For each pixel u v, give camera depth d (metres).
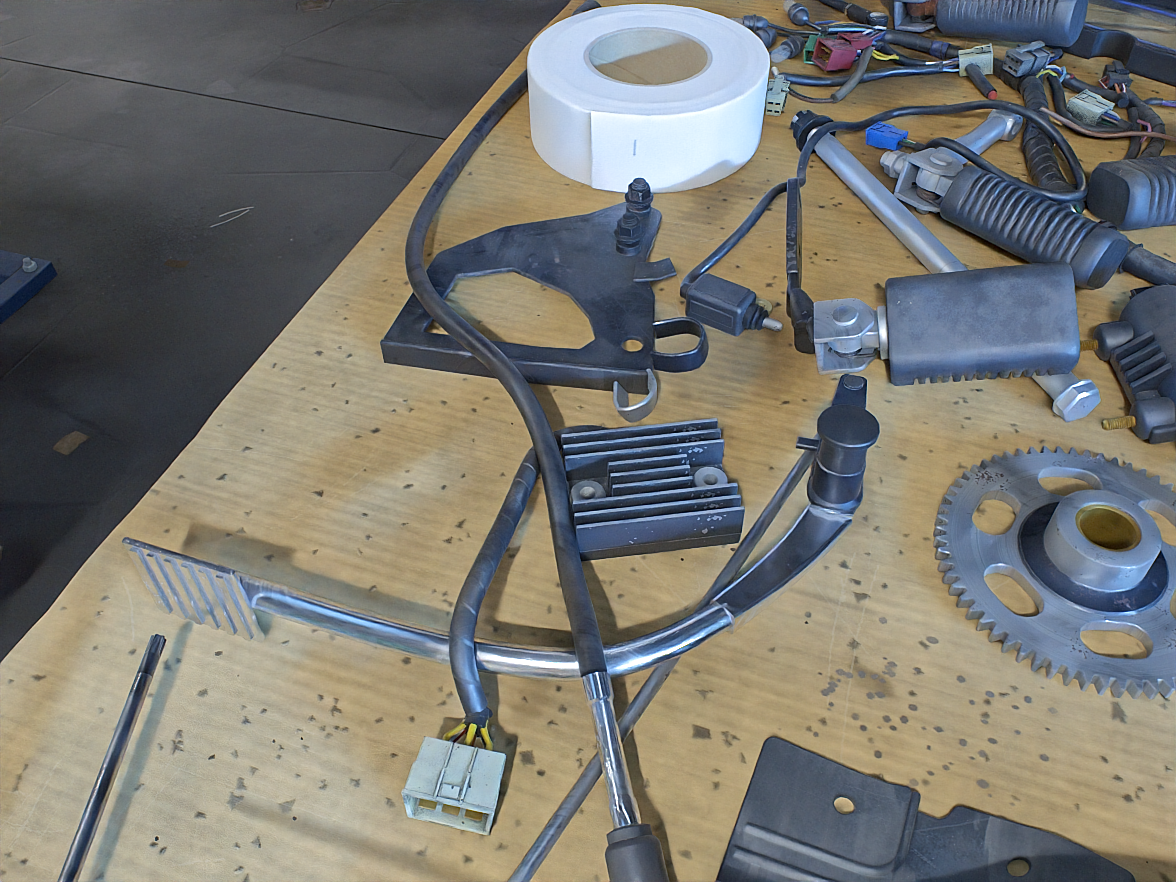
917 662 0.412
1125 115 0.704
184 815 0.372
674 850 0.361
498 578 0.443
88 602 0.437
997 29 0.739
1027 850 0.357
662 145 0.619
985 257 0.596
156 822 0.371
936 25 0.773
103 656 0.419
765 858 0.355
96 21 2.488
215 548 0.456
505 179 0.658
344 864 0.359
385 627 0.393
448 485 0.480
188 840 0.366
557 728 0.394
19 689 0.409
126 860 0.361
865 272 0.587
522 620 0.428
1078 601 0.421
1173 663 0.403
